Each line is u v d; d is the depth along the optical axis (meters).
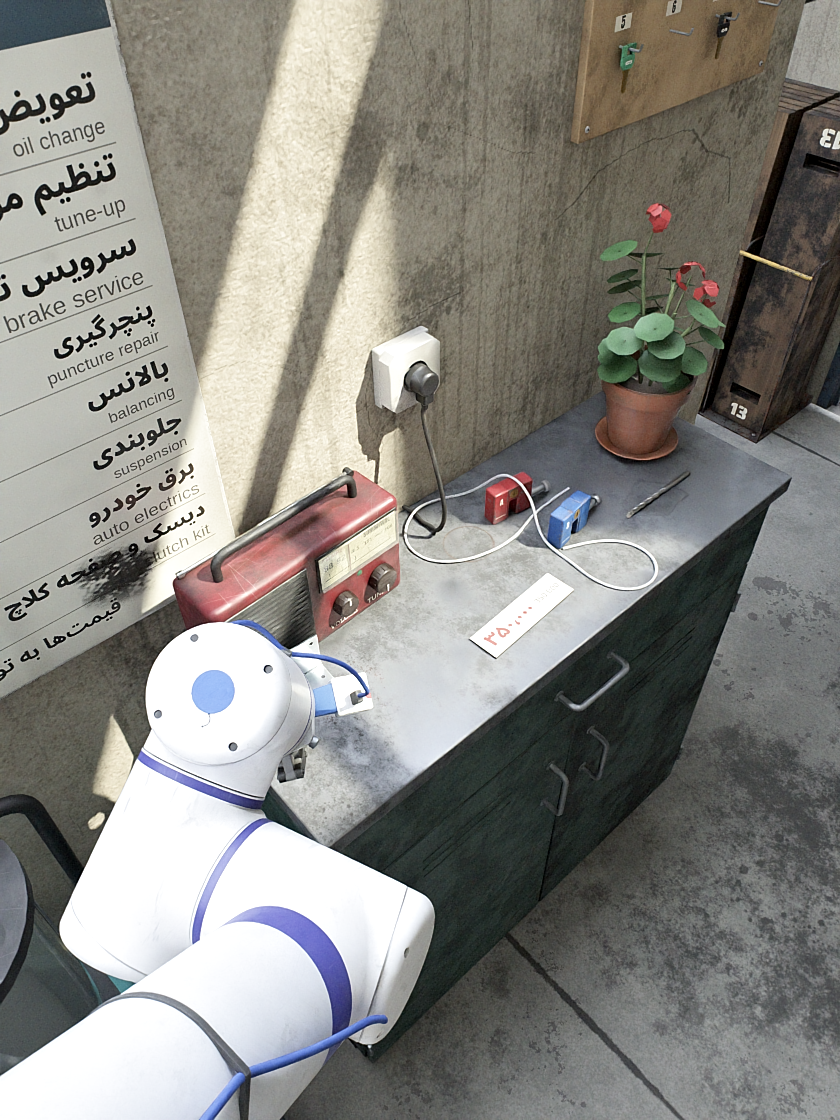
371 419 1.123
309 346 0.984
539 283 1.209
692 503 1.275
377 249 0.975
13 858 0.724
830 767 2.024
